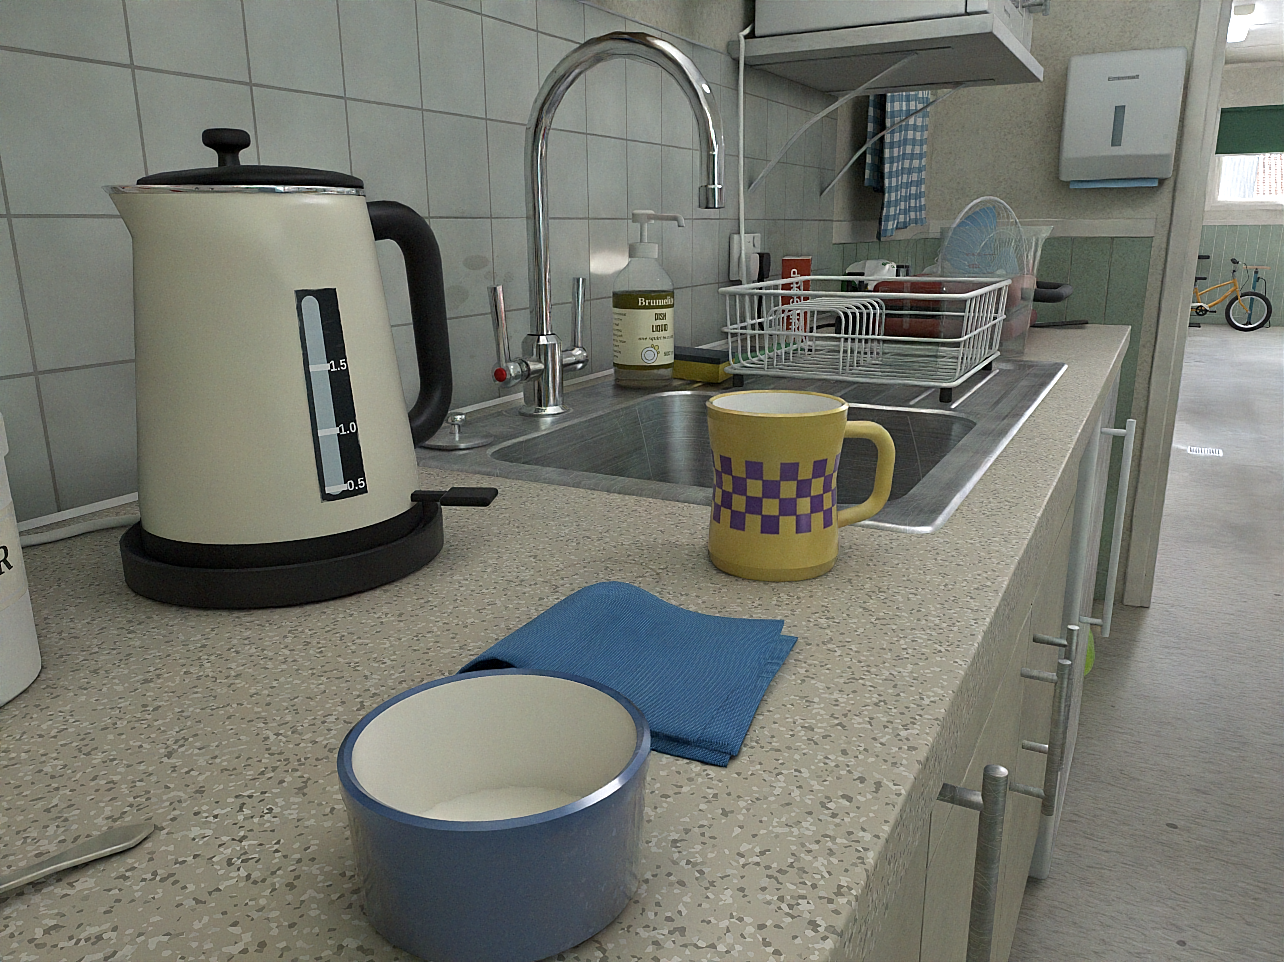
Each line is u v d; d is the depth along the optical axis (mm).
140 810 327
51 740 372
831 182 1934
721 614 487
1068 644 1013
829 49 1443
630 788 261
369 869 258
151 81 679
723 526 540
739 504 529
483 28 984
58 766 354
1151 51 2399
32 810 327
